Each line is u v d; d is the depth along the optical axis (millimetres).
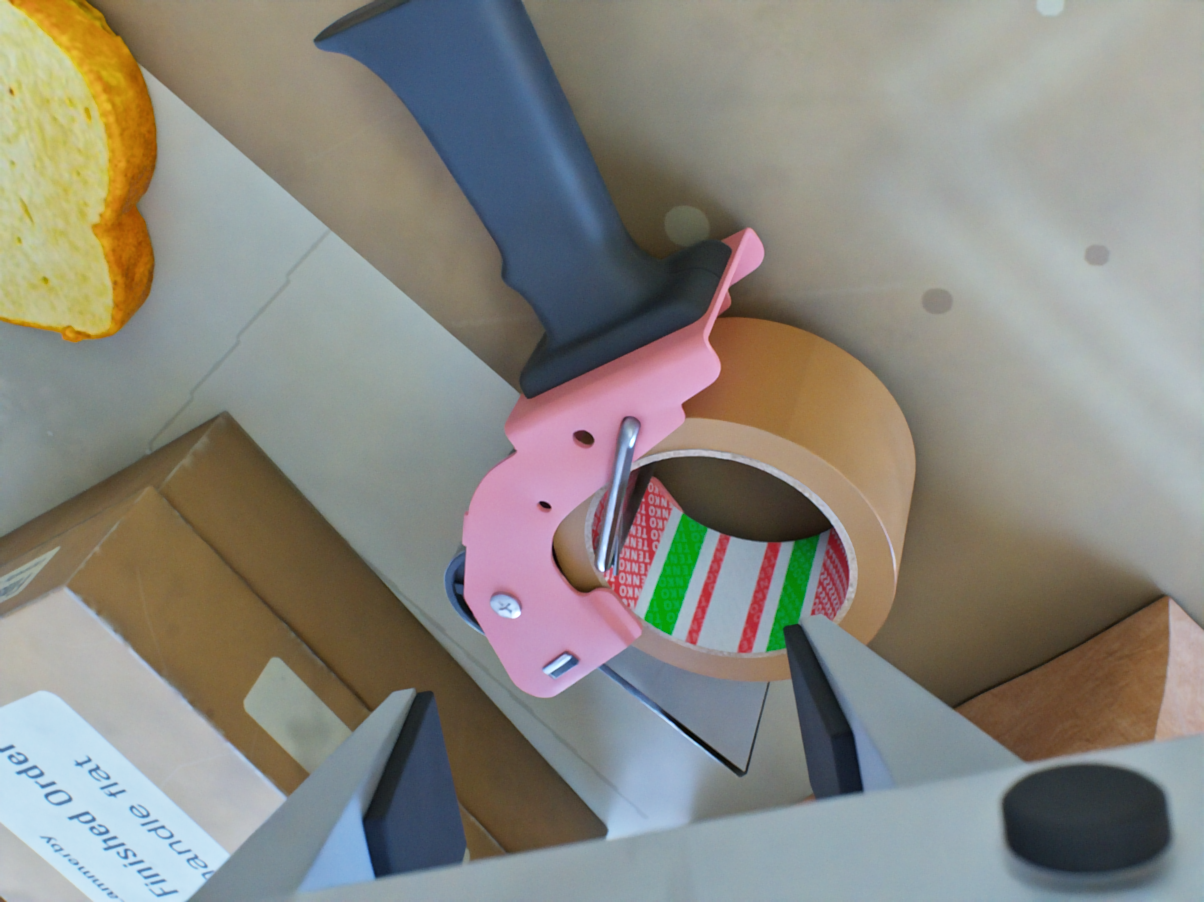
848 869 51
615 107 366
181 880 492
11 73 389
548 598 401
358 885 58
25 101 394
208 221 430
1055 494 401
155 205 433
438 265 414
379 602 507
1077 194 344
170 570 432
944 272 368
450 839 138
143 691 424
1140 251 348
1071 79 327
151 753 445
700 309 338
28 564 460
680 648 406
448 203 400
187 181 423
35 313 446
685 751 523
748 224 376
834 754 112
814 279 380
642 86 360
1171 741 57
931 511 418
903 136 348
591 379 352
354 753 124
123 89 393
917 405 396
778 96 351
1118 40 318
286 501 487
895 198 359
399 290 426
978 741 96
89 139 396
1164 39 315
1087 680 413
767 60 346
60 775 470
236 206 424
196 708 423
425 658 516
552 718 534
